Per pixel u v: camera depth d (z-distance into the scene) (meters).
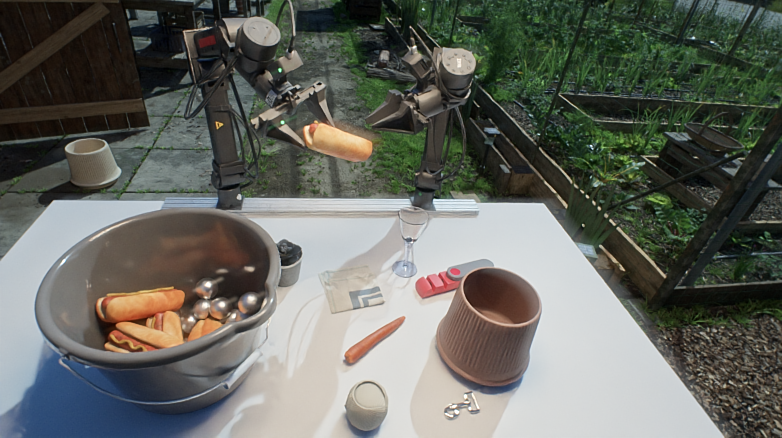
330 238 1.141
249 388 0.762
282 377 0.788
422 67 0.759
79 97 2.953
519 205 1.392
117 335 0.685
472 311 0.747
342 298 0.962
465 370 0.801
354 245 1.128
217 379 0.664
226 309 0.803
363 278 1.023
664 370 0.899
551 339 0.936
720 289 2.253
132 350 0.679
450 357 0.820
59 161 2.787
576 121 4.004
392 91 0.822
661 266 2.412
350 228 1.187
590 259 1.956
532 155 3.454
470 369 0.794
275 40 0.698
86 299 0.681
